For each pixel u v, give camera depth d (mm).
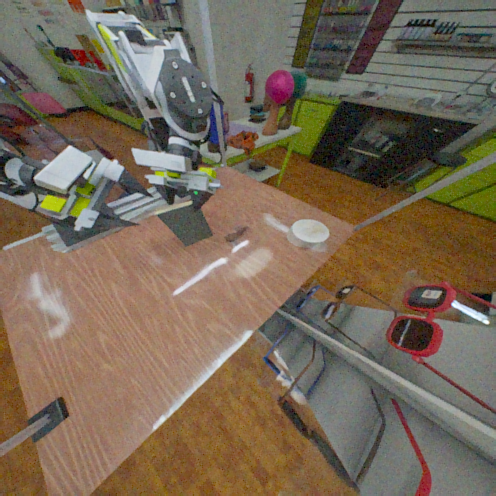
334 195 1928
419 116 1377
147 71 164
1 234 1489
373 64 1554
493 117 1370
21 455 719
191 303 414
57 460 260
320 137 2187
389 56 1461
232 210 634
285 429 777
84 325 379
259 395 849
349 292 293
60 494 241
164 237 546
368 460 179
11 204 1745
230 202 664
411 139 1509
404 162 1677
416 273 1304
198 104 165
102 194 246
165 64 140
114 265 478
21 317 388
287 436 764
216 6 1968
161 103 181
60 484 246
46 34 2819
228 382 879
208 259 495
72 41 3027
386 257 1394
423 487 90
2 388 852
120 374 326
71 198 216
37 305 405
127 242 530
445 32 1220
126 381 320
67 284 440
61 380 319
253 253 511
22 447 733
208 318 392
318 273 1291
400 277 1280
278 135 1196
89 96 3126
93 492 664
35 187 199
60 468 255
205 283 447
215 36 2231
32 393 307
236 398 841
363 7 1354
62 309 400
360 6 1359
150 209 578
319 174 2215
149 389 313
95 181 229
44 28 2768
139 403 301
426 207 1815
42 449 266
